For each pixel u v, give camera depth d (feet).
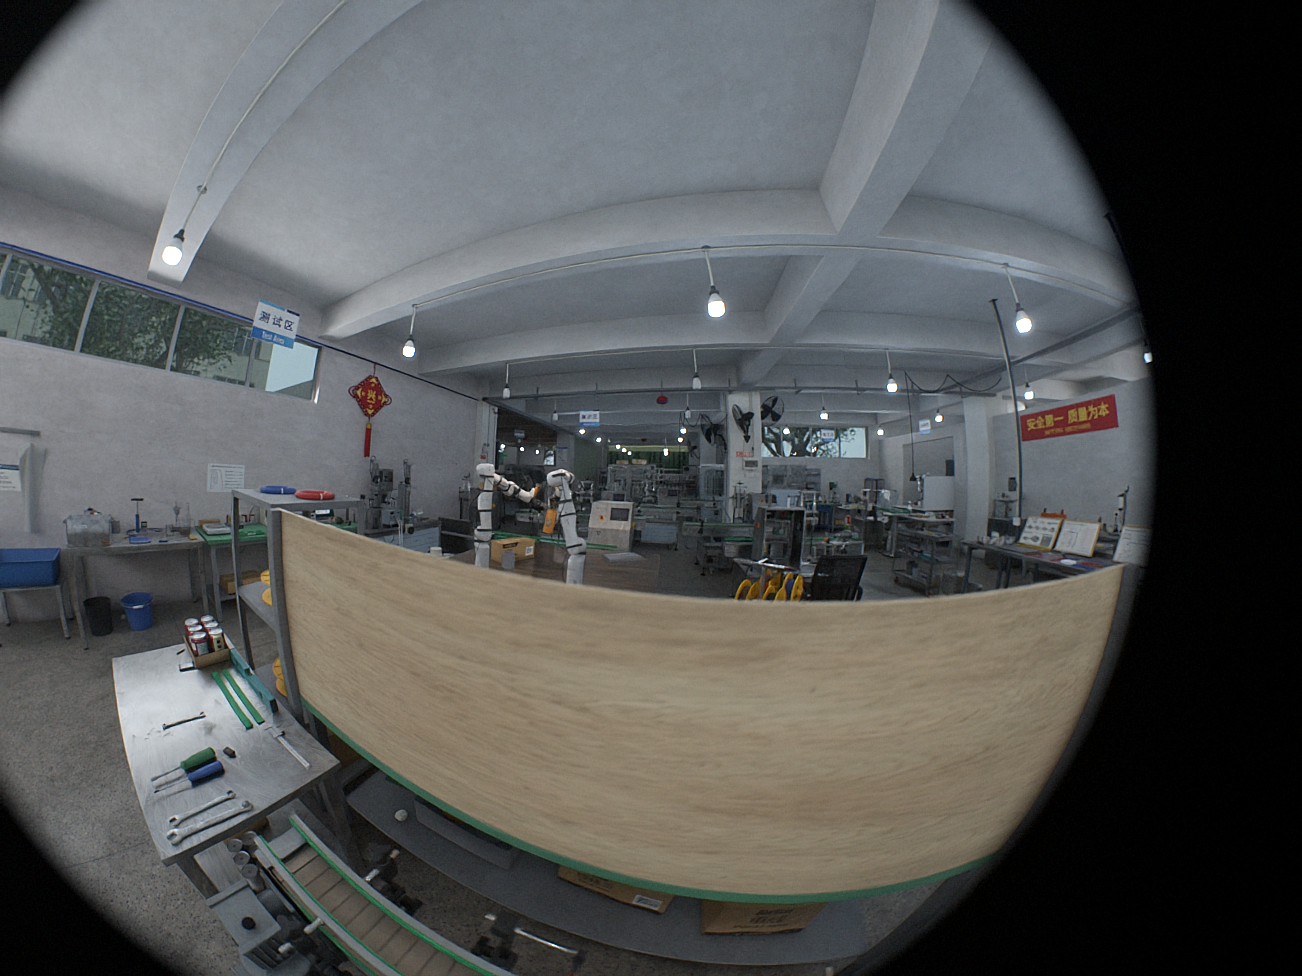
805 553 10.058
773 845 0.683
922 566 9.815
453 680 1.560
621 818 1.056
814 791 0.691
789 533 9.674
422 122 4.346
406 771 1.697
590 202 6.613
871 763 0.600
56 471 3.590
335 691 2.078
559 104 4.021
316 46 1.870
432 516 19.009
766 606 0.977
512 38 2.777
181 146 3.136
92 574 4.240
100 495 4.754
